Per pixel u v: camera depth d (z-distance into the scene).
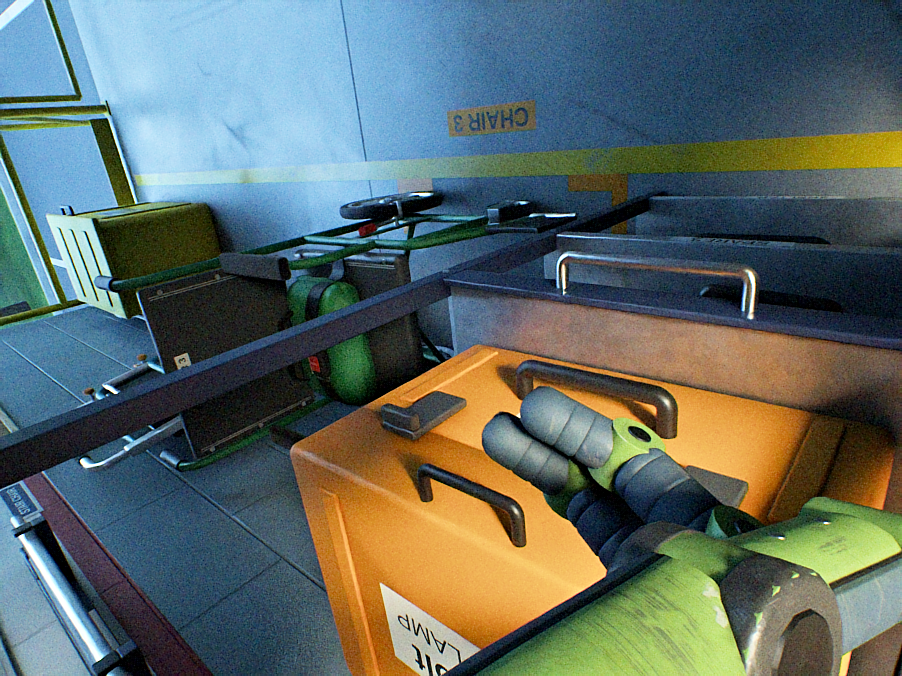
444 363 0.686
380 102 1.715
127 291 2.501
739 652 0.057
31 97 2.837
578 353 0.639
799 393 0.494
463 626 0.440
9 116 2.790
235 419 1.336
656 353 0.573
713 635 0.057
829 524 0.083
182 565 1.128
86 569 1.146
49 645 0.973
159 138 2.804
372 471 0.480
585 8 1.214
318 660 0.891
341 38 1.727
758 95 1.061
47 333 2.809
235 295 1.289
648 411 0.522
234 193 2.505
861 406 0.465
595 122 1.290
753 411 0.501
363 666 0.620
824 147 1.022
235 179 2.454
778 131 1.061
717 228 1.112
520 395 0.571
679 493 0.120
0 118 2.851
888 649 0.524
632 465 0.128
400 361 1.241
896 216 0.919
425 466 0.417
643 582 0.064
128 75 2.781
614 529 0.136
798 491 0.388
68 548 1.215
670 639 0.056
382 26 1.603
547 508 0.408
